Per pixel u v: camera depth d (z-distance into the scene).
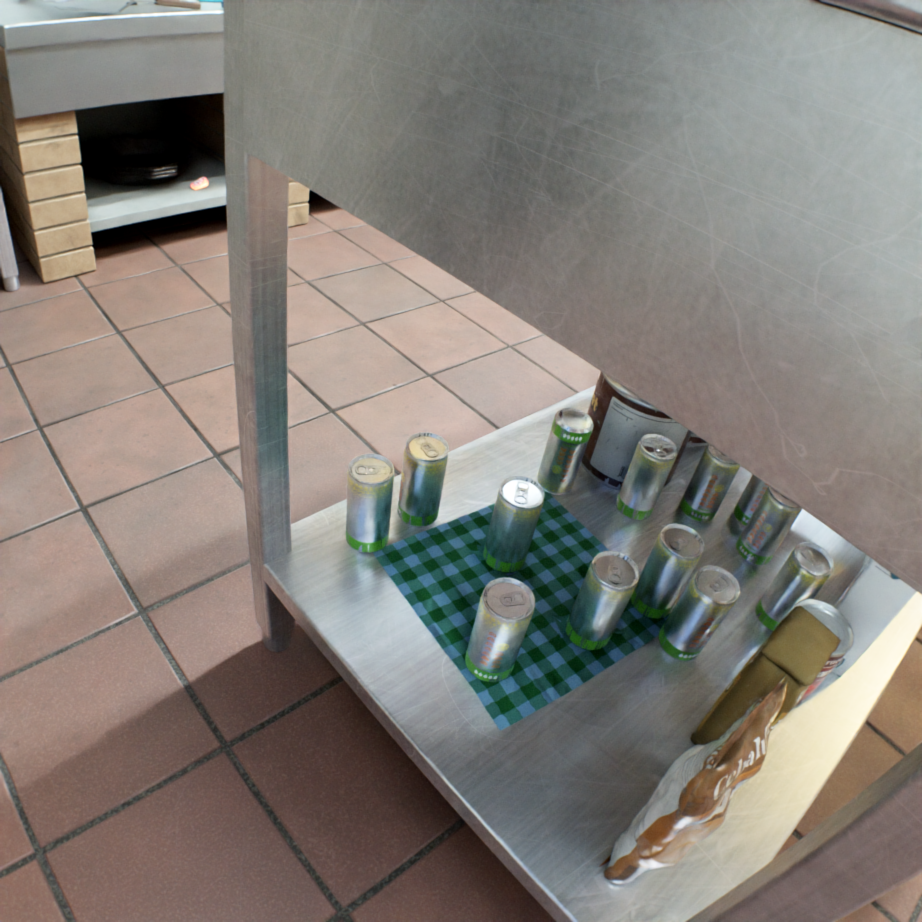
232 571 1.033
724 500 1.006
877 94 0.188
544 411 1.111
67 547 1.010
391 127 0.364
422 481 0.823
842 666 0.771
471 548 0.862
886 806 0.273
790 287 0.235
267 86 0.441
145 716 0.830
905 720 0.975
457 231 0.356
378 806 0.793
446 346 1.605
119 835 0.711
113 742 0.795
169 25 1.404
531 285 0.331
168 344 1.461
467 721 0.683
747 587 0.877
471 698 0.704
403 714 0.679
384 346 1.568
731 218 0.242
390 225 0.396
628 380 0.308
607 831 0.611
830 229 0.216
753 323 0.252
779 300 0.240
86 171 1.865
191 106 2.065
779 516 0.847
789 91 0.208
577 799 0.632
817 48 0.195
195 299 1.621
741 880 0.583
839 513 0.251
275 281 0.584
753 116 0.221
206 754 0.807
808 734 0.715
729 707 0.629
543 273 0.322
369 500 0.773
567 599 0.821
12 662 0.848
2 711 0.794
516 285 0.338
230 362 1.441
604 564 0.718
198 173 1.929
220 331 1.527
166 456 1.197
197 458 1.205
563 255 0.309
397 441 1.319
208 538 1.070
